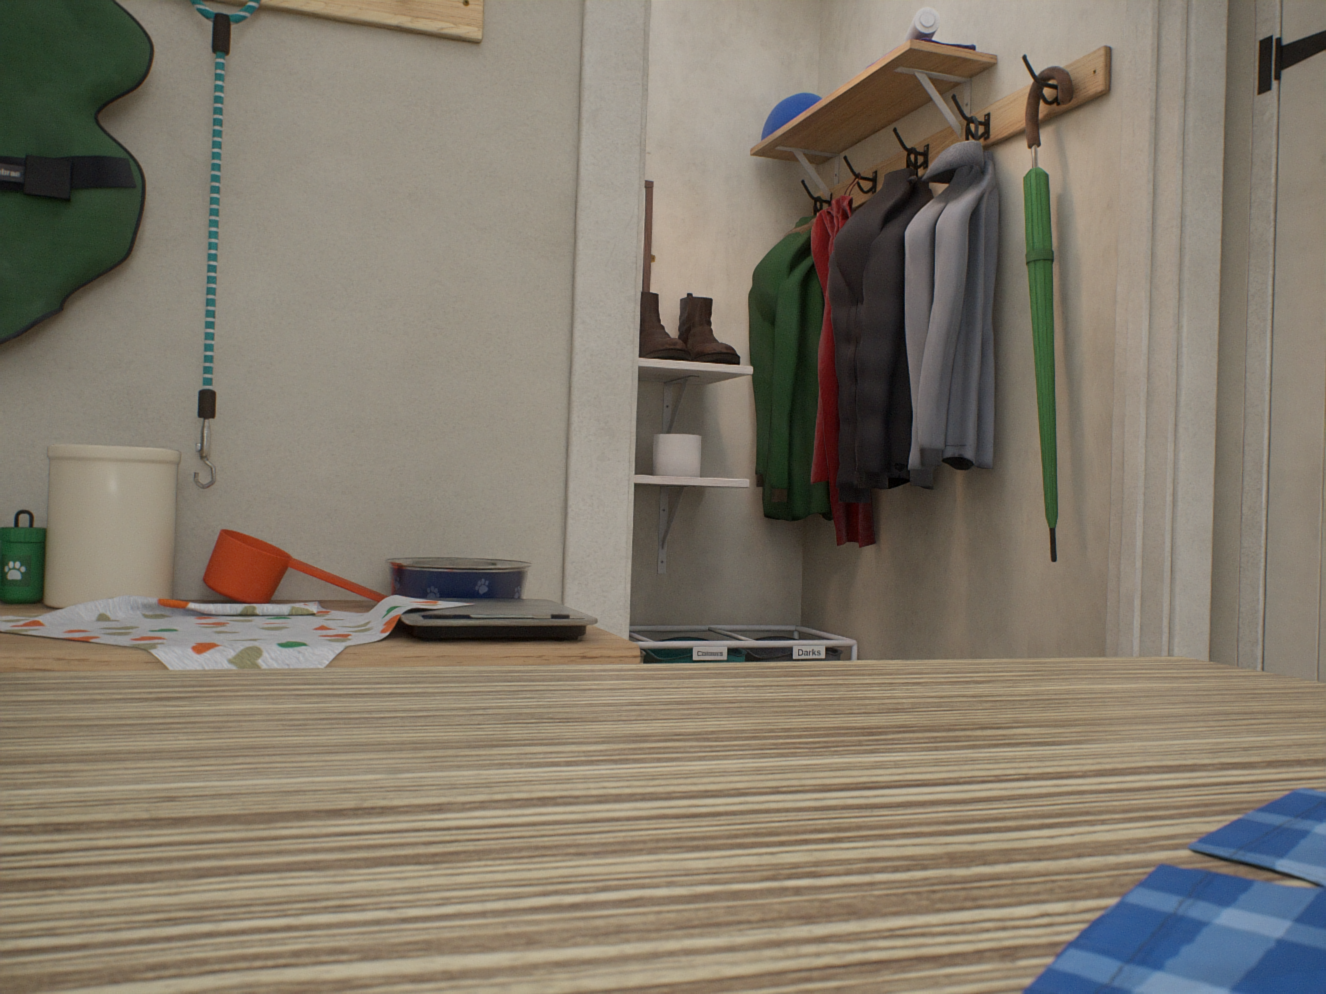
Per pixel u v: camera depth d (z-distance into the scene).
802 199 3.078
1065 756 0.614
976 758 0.601
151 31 1.279
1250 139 1.716
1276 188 1.681
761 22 3.040
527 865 0.402
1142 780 0.564
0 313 1.193
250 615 1.133
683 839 0.440
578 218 1.422
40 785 0.485
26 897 0.355
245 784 0.498
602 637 1.071
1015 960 0.332
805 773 0.555
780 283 2.840
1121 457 1.821
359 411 1.352
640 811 0.477
